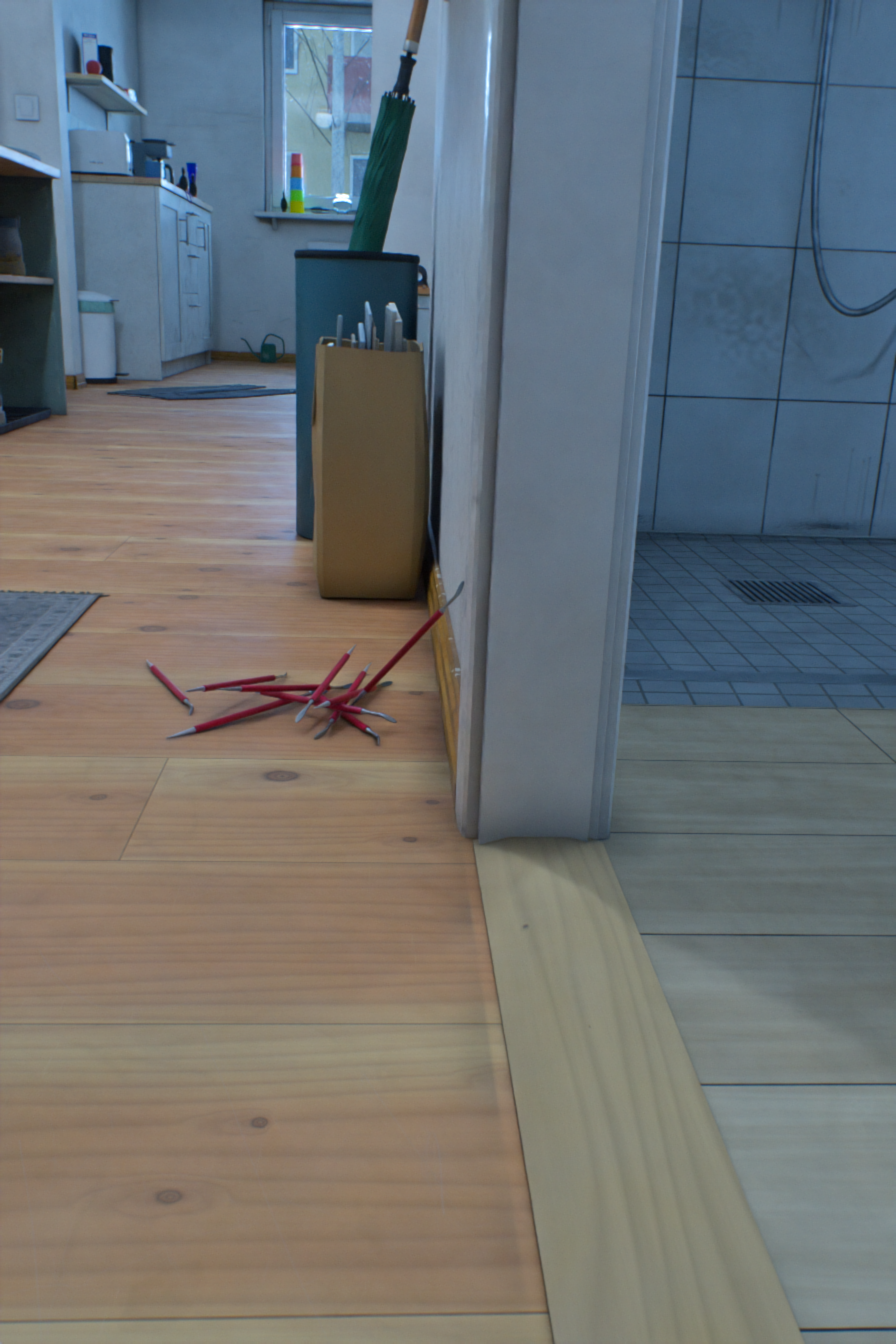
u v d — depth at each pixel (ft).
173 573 5.438
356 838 2.818
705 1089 1.953
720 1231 1.617
